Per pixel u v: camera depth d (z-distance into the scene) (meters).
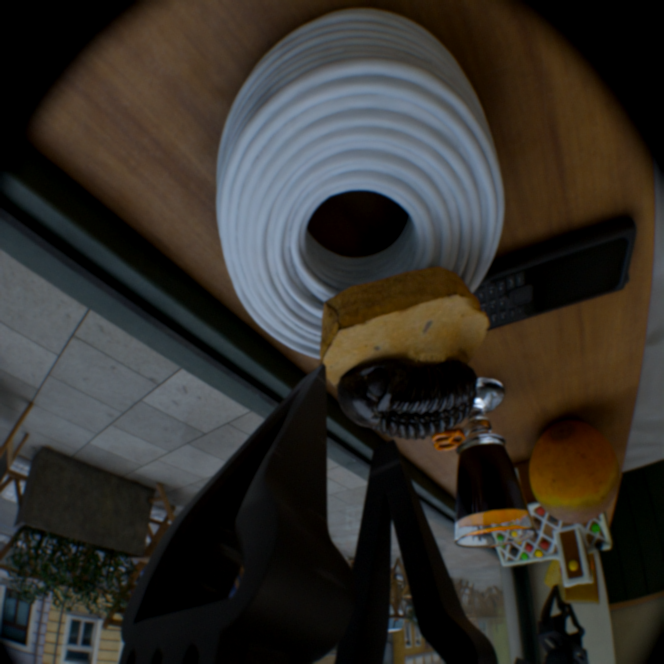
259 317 0.230
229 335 0.302
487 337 0.329
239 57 0.160
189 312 0.273
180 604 0.074
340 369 0.212
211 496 0.083
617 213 0.216
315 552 0.053
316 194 0.164
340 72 0.125
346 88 0.128
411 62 0.127
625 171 0.191
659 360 0.460
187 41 0.152
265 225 0.175
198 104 0.177
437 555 0.116
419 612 0.103
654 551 1.430
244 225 0.177
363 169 0.155
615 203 0.210
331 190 0.165
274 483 0.063
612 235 0.216
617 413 0.440
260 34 0.152
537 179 0.205
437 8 0.141
